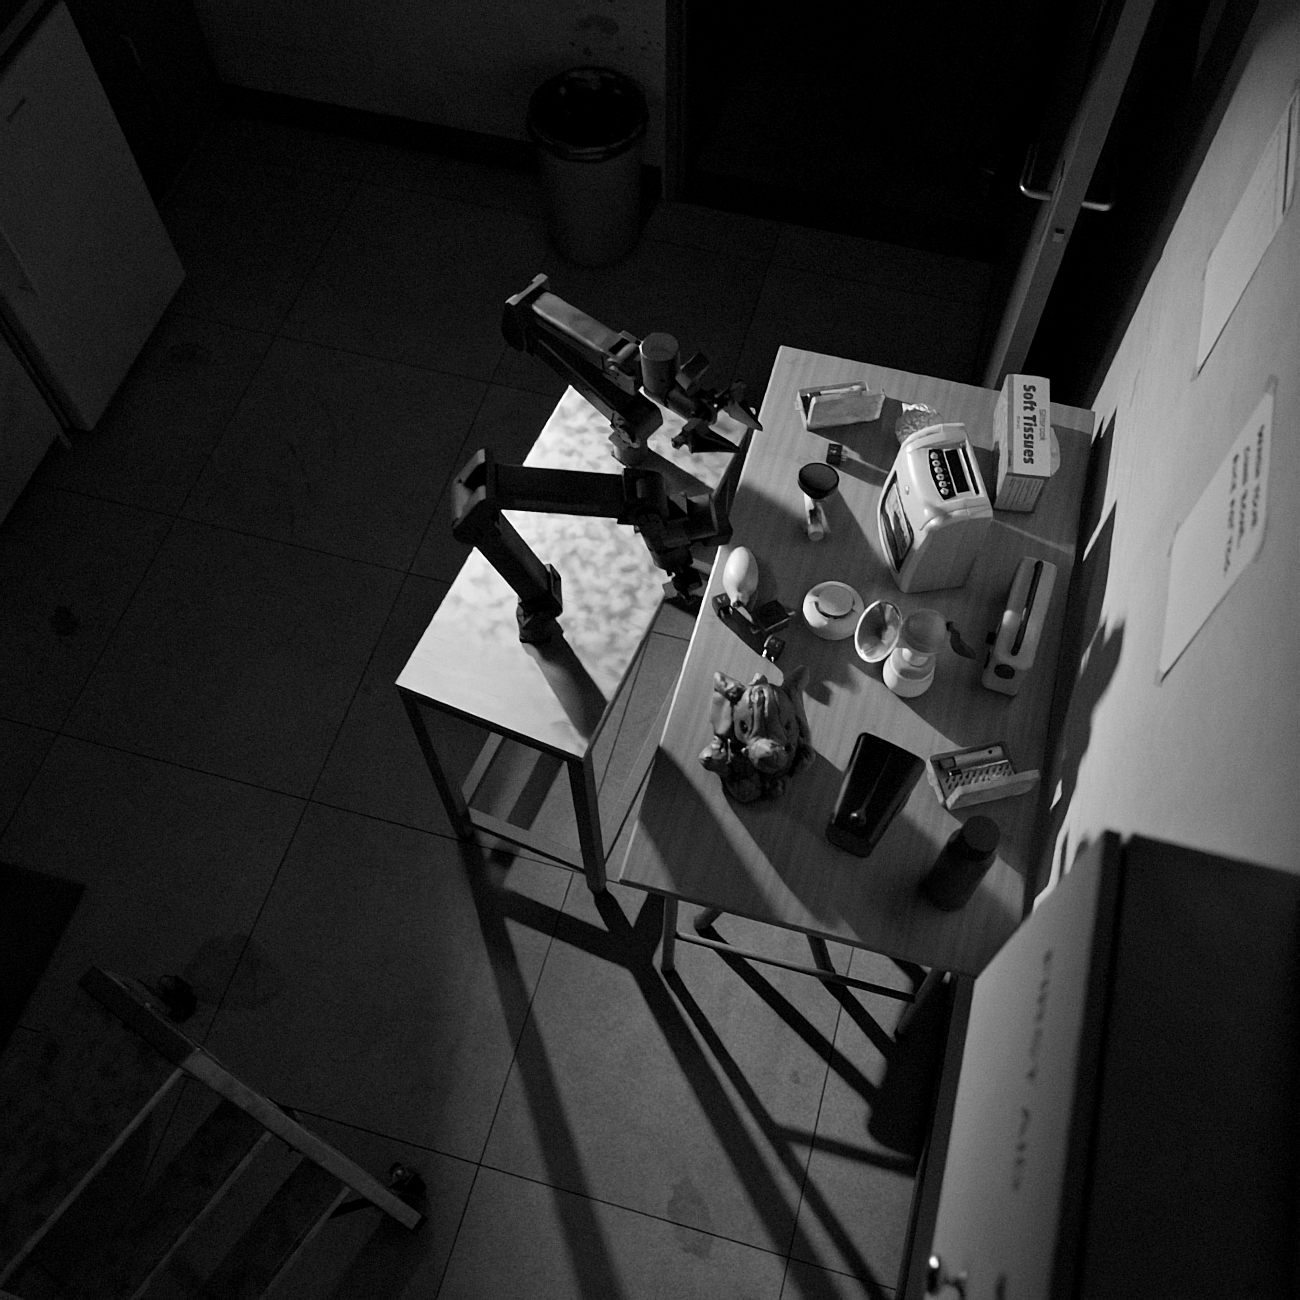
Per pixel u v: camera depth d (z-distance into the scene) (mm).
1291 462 1234
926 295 3482
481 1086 2509
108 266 3115
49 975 2611
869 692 2108
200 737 2862
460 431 3264
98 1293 1861
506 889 2697
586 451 2350
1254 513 1311
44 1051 1805
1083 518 2339
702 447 2063
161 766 2829
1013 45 3231
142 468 3209
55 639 2979
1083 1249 844
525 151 3638
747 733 1868
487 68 3429
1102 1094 887
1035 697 2104
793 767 1999
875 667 2130
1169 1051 901
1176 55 2566
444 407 3300
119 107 3268
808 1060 2532
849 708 2095
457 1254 2368
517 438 3254
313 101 3691
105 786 2806
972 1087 1253
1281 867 1016
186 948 2637
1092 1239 844
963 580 2185
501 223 3609
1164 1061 898
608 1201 2411
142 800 2791
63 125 2840
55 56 2764
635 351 2105
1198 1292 829
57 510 3150
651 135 3473
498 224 3607
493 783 2810
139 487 3182
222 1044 2547
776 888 1951
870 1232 2386
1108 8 2210
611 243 3459
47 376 3035
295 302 3470
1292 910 949
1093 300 2914
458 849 2738
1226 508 1415
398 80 3544
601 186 3267
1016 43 3222
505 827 2618
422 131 3678
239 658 2956
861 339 3408
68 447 3230
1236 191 1746
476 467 1807
